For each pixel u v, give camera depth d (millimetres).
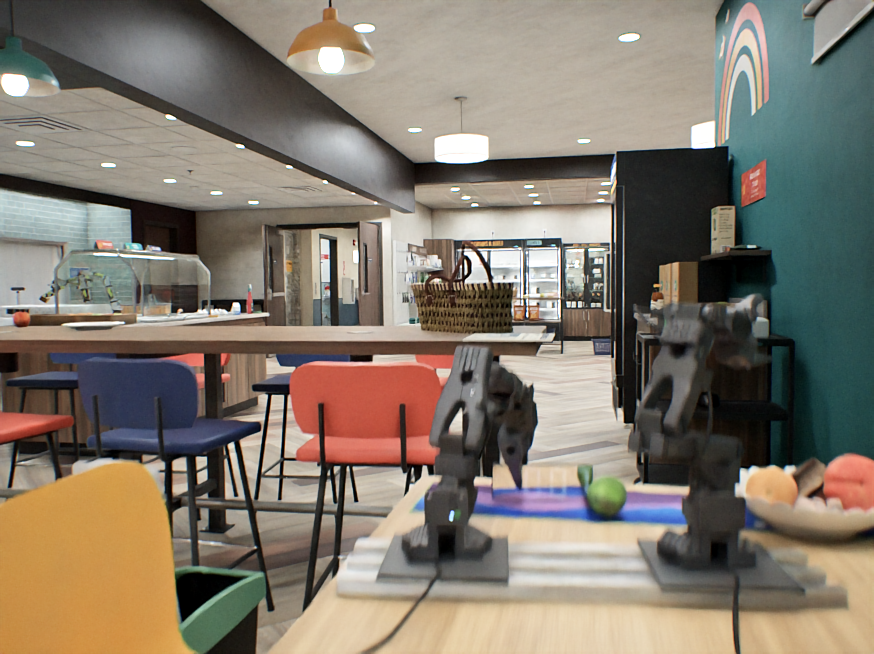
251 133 5901
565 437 5411
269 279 11759
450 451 947
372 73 6899
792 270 3589
